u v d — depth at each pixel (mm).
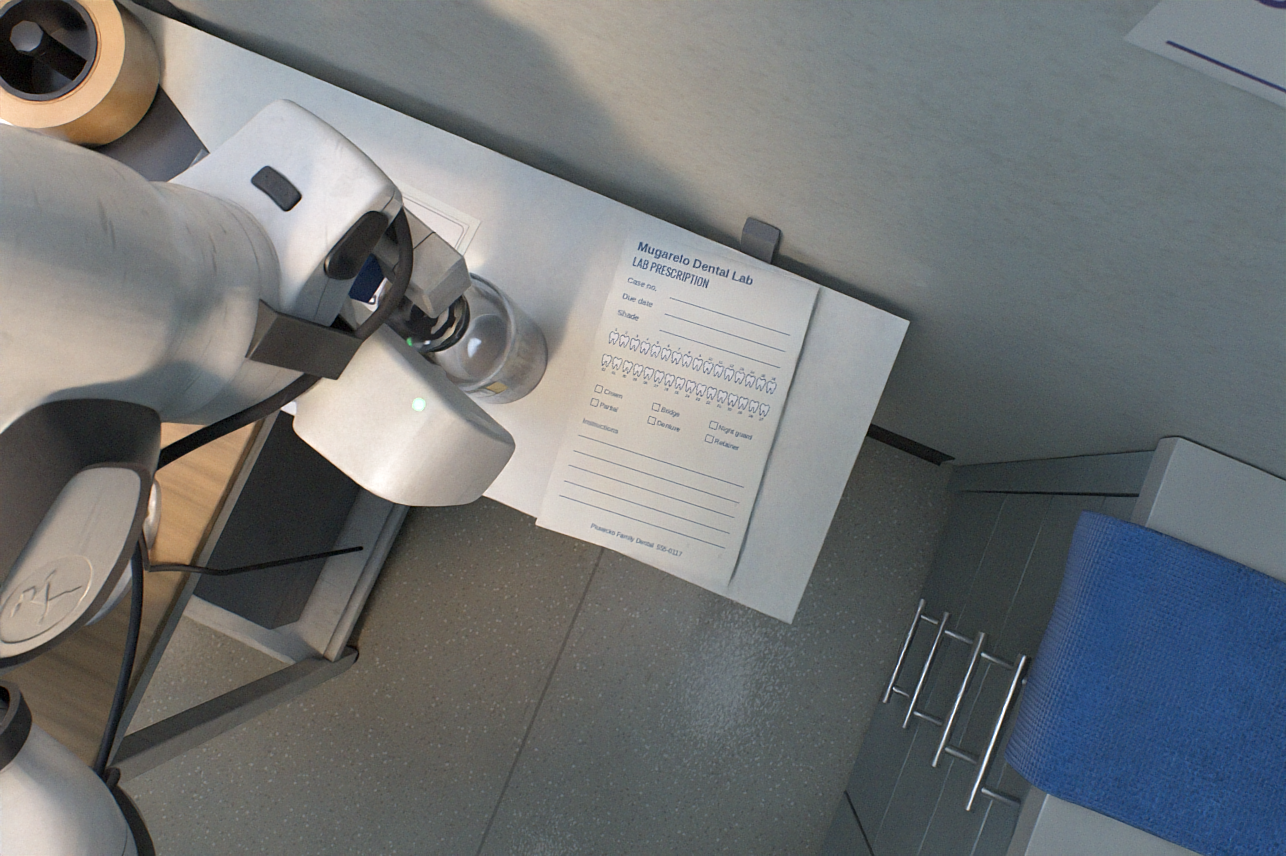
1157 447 898
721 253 806
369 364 479
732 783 1727
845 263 769
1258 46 316
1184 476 862
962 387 1058
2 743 475
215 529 1020
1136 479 977
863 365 799
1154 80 361
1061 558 1089
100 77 760
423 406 473
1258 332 559
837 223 679
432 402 473
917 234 633
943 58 406
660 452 782
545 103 683
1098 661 836
